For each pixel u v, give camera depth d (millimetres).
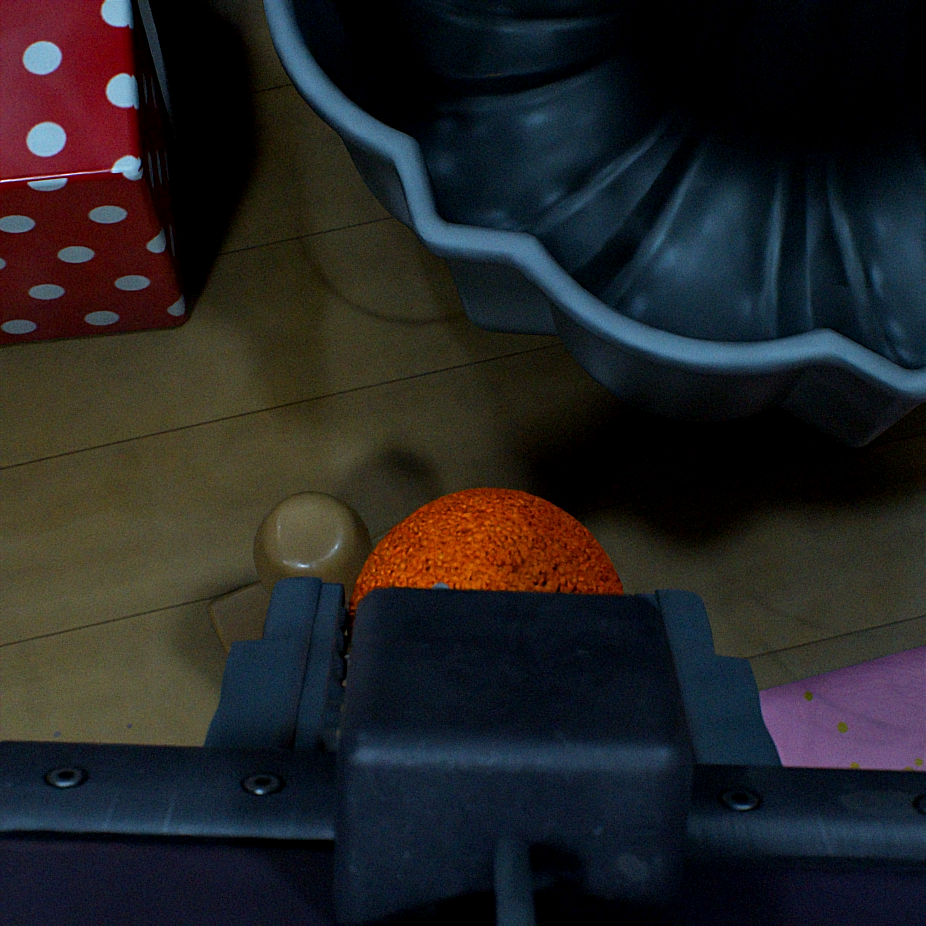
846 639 464
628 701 182
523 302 433
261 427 482
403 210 451
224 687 261
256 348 490
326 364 488
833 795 211
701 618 288
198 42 520
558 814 176
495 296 432
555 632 196
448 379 487
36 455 480
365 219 502
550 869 178
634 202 499
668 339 386
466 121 503
